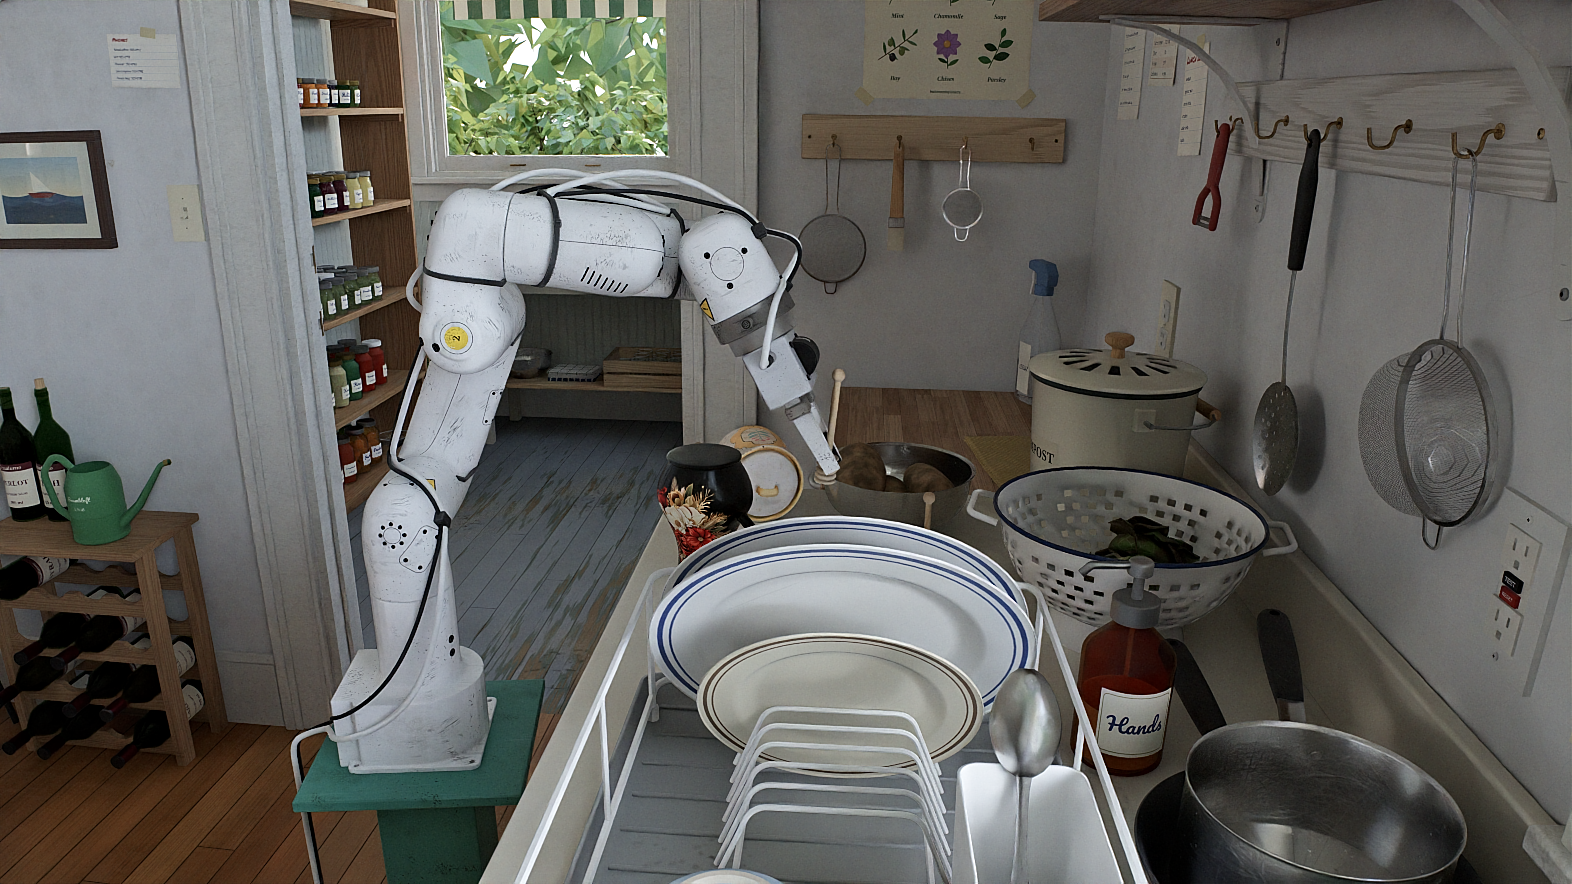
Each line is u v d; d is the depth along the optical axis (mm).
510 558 3393
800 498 1369
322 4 3360
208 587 2369
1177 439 1147
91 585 2399
